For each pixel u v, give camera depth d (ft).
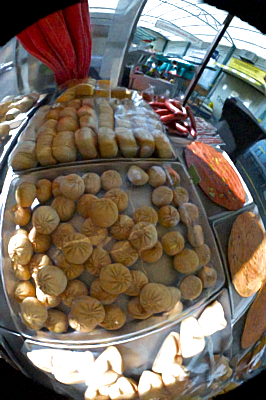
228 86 9.483
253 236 1.362
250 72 4.807
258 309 0.795
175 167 1.260
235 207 1.452
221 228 1.373
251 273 1.057
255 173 8.815
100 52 6.108
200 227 0.933
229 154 4.848
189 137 2.222
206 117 11.516
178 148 1.723
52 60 0.911
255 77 4.713
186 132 1.794
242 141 3.925
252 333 0.558
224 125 4.295
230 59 5.890
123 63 2.009
